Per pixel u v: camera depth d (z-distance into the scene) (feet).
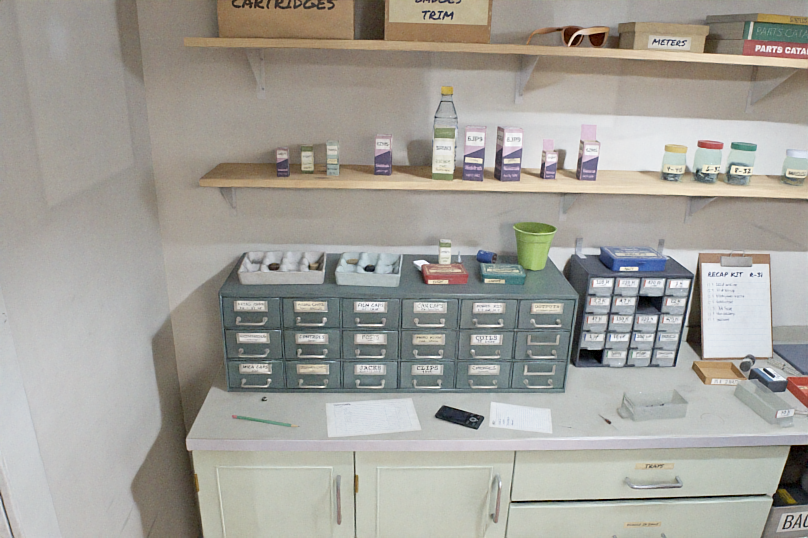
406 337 4.901
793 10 5.055
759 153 5.495
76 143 3.932
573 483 4.781
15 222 3.259
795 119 5.394
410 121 5.280
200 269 5.686
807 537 5.392
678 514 4.950
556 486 4.785
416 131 5.313
